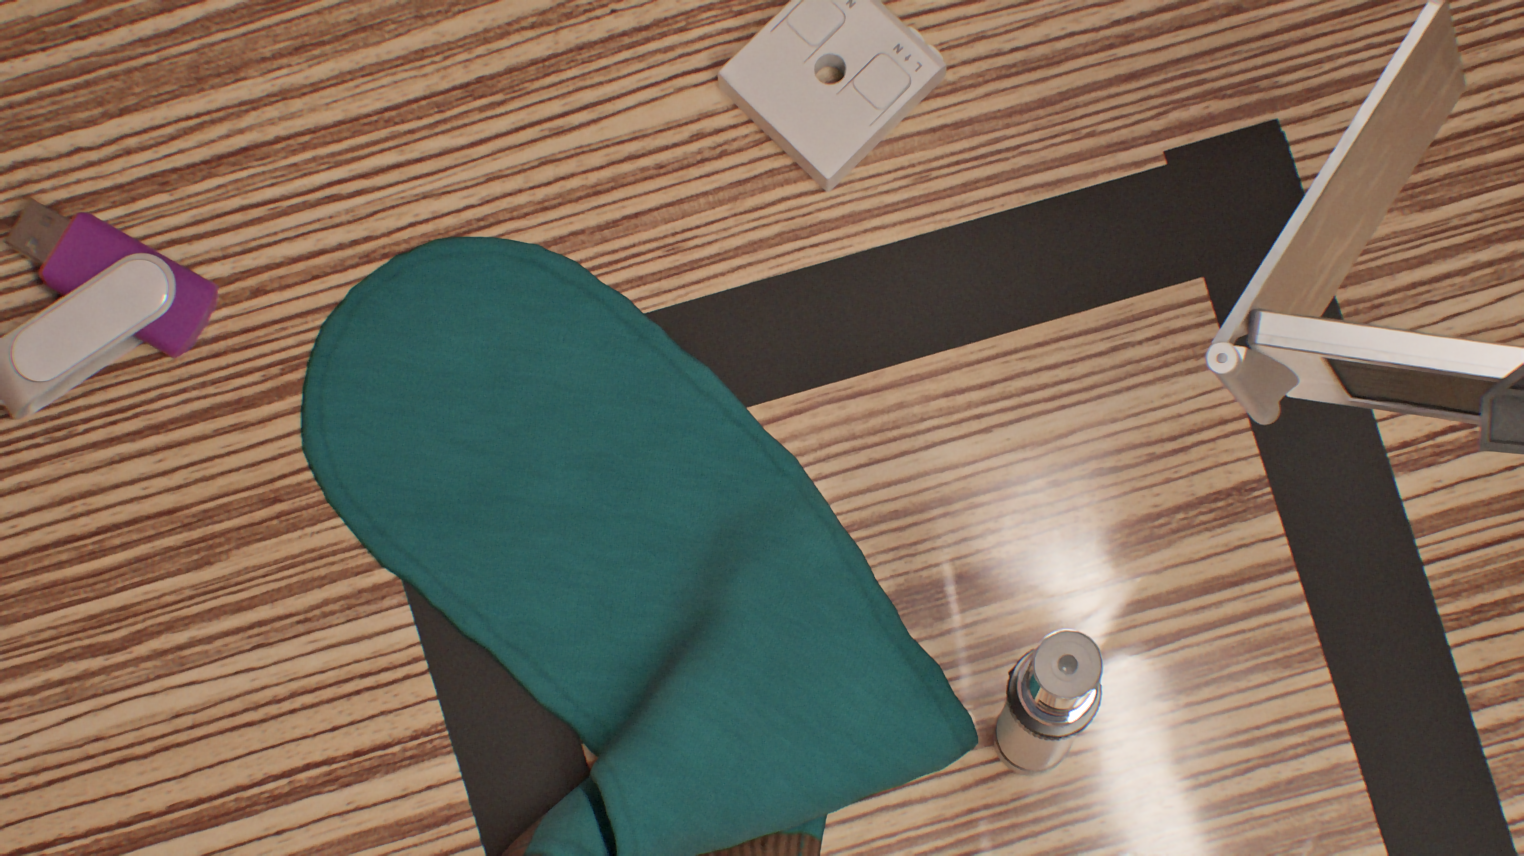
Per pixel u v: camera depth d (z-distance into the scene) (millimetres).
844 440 891
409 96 907
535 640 880
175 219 902
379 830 875
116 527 889
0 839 875
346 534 888
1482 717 879
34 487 890
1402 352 680
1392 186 755
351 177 904
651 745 850
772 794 857
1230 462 890
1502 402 675
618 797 845
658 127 906
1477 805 875
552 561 883
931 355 895
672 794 847
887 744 864
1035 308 897
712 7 911
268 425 893
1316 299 751
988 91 907
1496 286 898
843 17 896
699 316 897
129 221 902
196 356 896
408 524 885
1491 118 905
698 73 908
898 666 870
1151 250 899
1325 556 886
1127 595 884
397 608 885
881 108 892
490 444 889
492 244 899
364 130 906
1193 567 885
